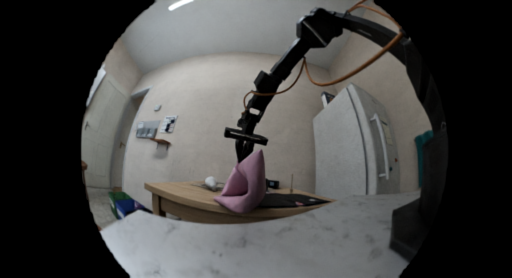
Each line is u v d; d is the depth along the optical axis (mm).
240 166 272
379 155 347
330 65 1334
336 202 193
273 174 899
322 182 764
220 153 888
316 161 896
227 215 275
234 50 1266
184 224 72
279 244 68
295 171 927
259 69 1200
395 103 415
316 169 880
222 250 52
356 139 467
